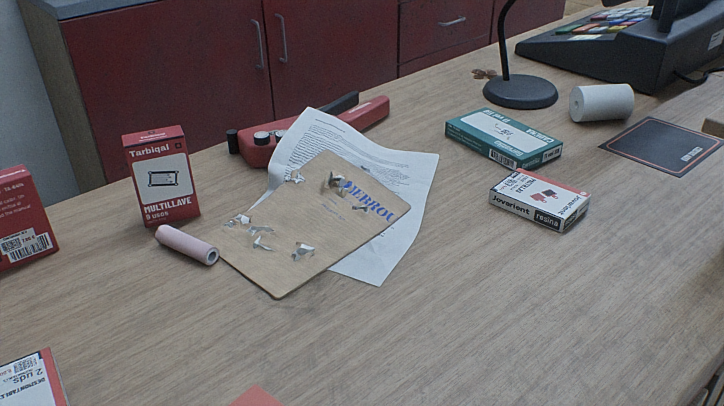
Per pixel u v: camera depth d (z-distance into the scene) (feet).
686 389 1.651
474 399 1.630
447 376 1.697
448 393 1.648
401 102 3.286
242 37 6.647
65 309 1.951
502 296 1.971
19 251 2.122
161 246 2.227
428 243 2.217
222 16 6.380
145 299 1.985
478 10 9.230
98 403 1.638
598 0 16.010
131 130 6.216
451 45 9.138
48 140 7.038
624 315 1.889
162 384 1.689
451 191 2.515
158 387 1.680
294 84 7.407
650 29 3.294
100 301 1.980
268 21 6.787
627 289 1.990
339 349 1.788
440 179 2.598
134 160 2.163
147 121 6.295
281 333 1.847
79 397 1.655
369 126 3.043
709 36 3.494
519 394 1.641
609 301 1.944
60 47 5.634
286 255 2.147
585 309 1.914
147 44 5.958
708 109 3.151
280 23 6.906
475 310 1.918
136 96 6.102
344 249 2.166
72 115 6.300
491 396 1.637
